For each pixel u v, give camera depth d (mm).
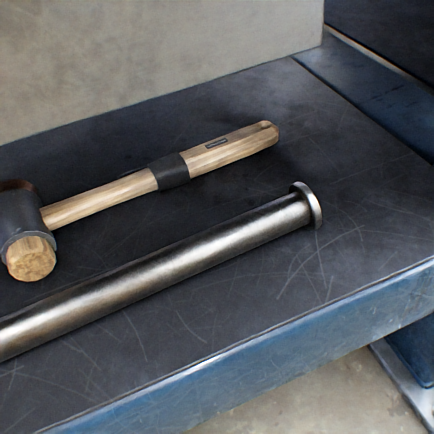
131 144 511
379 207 393
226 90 574
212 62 280
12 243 359
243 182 439
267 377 362
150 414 322
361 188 413
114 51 252
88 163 493
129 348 321
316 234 378
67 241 408
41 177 485
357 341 388
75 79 253
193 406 341
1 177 493
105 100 268
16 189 404
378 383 618
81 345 328
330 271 349
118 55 254
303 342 346
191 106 556
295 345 344
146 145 506
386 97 527
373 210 391
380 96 530
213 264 347
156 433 347
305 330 334
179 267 335
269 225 351
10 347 309
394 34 632
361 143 461
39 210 397
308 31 293
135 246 393
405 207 389
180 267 335
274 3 271
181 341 320
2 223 376
